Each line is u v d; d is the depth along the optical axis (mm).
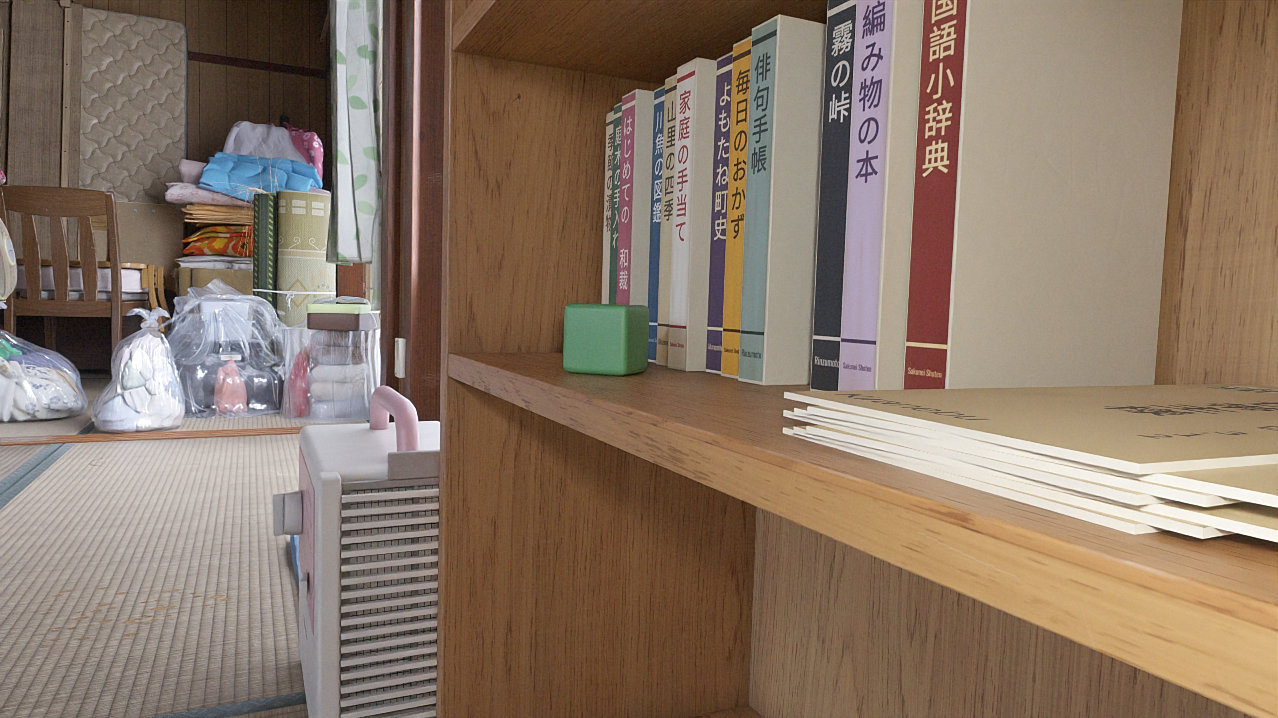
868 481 193
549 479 643
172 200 3915
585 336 449
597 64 607
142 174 4395
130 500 1664
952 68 319
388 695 720
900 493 183
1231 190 377
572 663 665
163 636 1016
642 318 463
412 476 725
